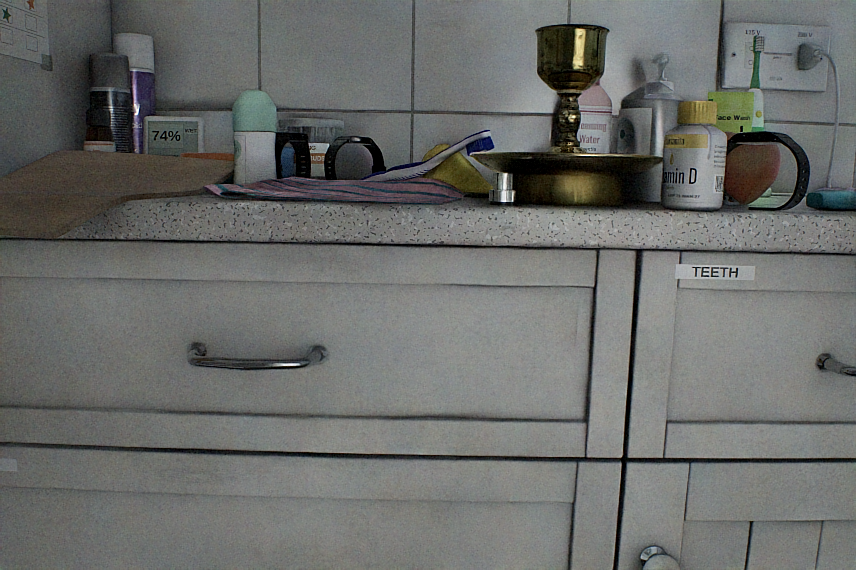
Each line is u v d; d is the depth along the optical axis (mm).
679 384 554
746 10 916
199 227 502
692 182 501
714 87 933
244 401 558
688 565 580
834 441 555
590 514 565
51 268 535
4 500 574
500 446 556
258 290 544
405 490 563
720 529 575
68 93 811
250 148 641
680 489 561
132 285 543
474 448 557
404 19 922
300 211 500
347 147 949
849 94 933
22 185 618
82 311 547
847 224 499
